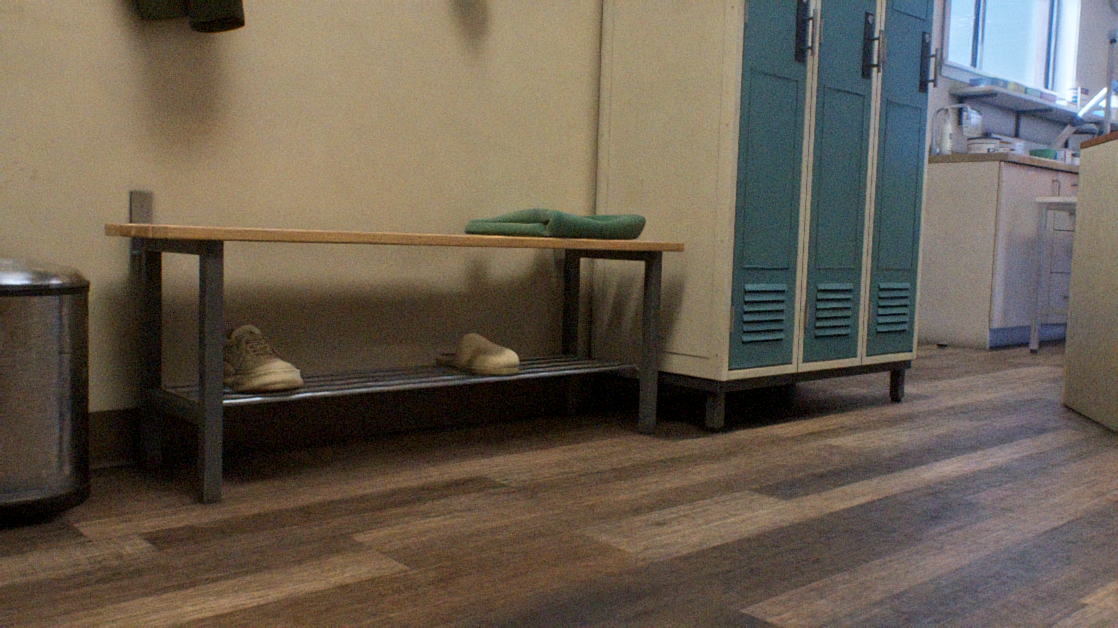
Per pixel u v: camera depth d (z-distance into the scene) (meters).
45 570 1.252
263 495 1.637
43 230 1.697
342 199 2.076
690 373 2.334
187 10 1.793
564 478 1.821
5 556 1.299
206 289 1.546
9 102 1.647
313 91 2.013
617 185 2.504
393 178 2.156
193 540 1.391
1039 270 4.364
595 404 2.614
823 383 3.208
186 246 1.602
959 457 2.125
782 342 2.411
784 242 2.384
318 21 2.009
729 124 2.228
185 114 1.843
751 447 2.156
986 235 4.479
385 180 2.142
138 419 1.825
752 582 1.294
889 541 1.497
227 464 1.843
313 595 1.196
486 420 2.362
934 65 2.733
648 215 2.425
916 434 2.374
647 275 2.247
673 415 2.522
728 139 2.231
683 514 1.607
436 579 1.266
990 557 1.435
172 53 1.819
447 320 2.282
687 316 2.337
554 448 2.078
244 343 1.751
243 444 1.964
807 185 2.430
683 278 2.343
